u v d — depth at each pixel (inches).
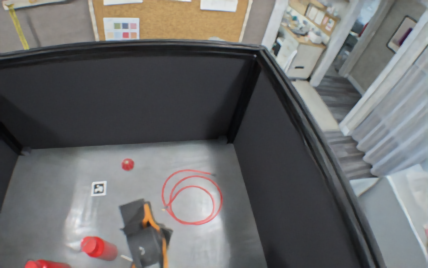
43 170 31.60
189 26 43.41
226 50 25.30
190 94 32.37
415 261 41.14
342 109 125.62
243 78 31.81
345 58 152.28
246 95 33.41
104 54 21.67
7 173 27.80
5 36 31.23
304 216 20.60
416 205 49.29
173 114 35.29
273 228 27.56
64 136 33.09
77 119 30.71
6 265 20.05
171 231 18.81
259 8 43.00
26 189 28.46
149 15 39.05
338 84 147.65
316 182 18.78
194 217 32.86
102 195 31.81
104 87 27.23
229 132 41.19
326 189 15.46
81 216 28.66
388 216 53.20
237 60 28.73
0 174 25.86
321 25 115.91
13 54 18.02
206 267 28.00
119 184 33.78
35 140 31.77
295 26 128.01
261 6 42.62
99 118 31.88
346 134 107.08
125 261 26.17
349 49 220.14
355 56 141.05
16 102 24.06
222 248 30.31
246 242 31.52
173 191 35.10
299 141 21.44
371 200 60.80
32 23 31.89
